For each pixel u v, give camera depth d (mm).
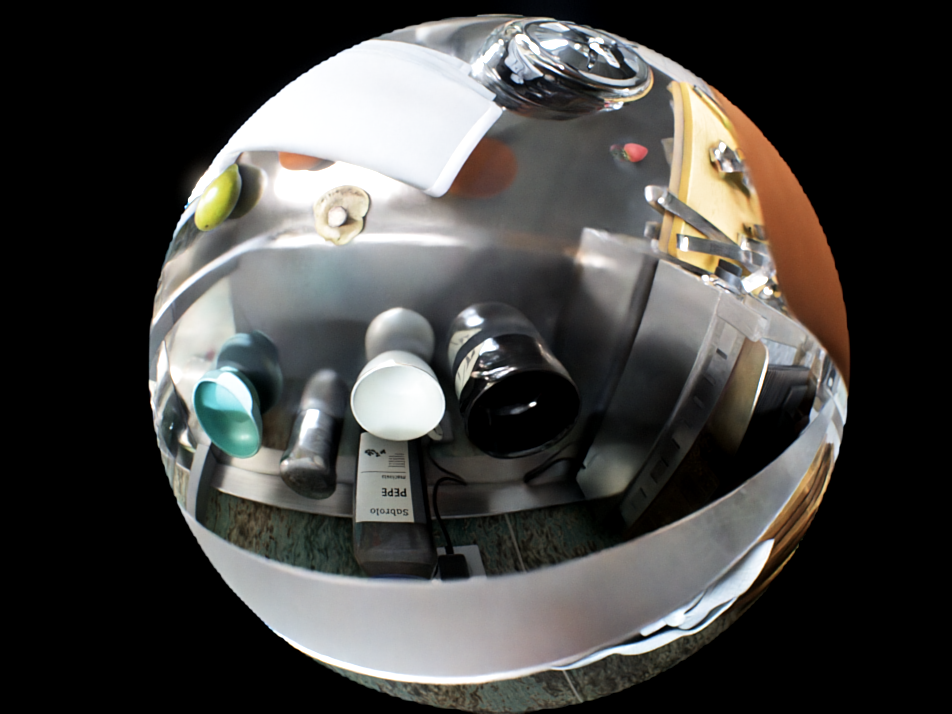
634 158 250
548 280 327
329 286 272
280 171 188
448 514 411
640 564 81
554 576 78
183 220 98
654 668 154
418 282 296
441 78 138
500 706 125
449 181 210
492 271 308
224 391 269
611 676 172
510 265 309
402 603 62
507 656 50
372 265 274
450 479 442
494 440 348
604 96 164
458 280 305
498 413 385
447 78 141
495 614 64
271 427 332
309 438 295
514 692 163
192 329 224
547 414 369
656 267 348
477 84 174
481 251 295
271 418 326
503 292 323
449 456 427
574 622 62
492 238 290
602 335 382
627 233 316
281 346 286
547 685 176
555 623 62
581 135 245
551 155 254
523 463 472
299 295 266
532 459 472
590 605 68
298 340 289
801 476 113
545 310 345
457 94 155
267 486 351
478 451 435
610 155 262
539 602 69
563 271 325
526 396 385
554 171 264
